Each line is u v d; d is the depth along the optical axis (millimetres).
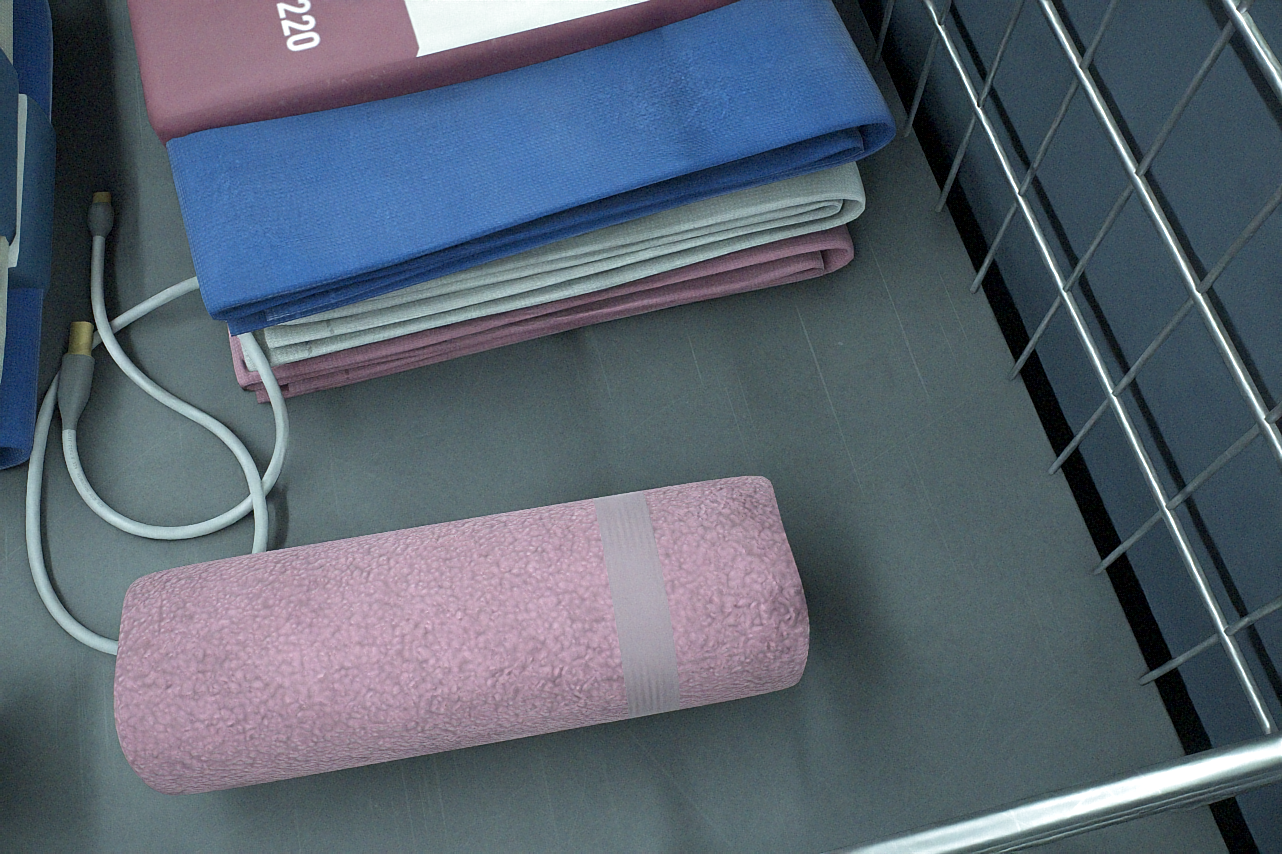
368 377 536
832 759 466
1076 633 488
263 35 480
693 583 412
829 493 514
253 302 446
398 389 536
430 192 468
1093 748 468
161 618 410
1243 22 331
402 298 494
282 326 490
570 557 418
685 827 455
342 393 535
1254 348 431
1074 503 512
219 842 453
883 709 474
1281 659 456
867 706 475
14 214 517
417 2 488
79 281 560
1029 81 550
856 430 527
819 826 455
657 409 532
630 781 462
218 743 401
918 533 506
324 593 413
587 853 451
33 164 554
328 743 408
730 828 455
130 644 404
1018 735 470
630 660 410
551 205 460
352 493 514
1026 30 543
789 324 550
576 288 513
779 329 549
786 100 478
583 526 428
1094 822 284
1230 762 200
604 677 411
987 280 644
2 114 525
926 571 499
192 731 398
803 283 560
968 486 516
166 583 423
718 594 412
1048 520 509
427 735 415
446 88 494
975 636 487
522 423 529
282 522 508
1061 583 497
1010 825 196
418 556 422
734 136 472
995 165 604
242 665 400
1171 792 199
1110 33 477
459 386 537
